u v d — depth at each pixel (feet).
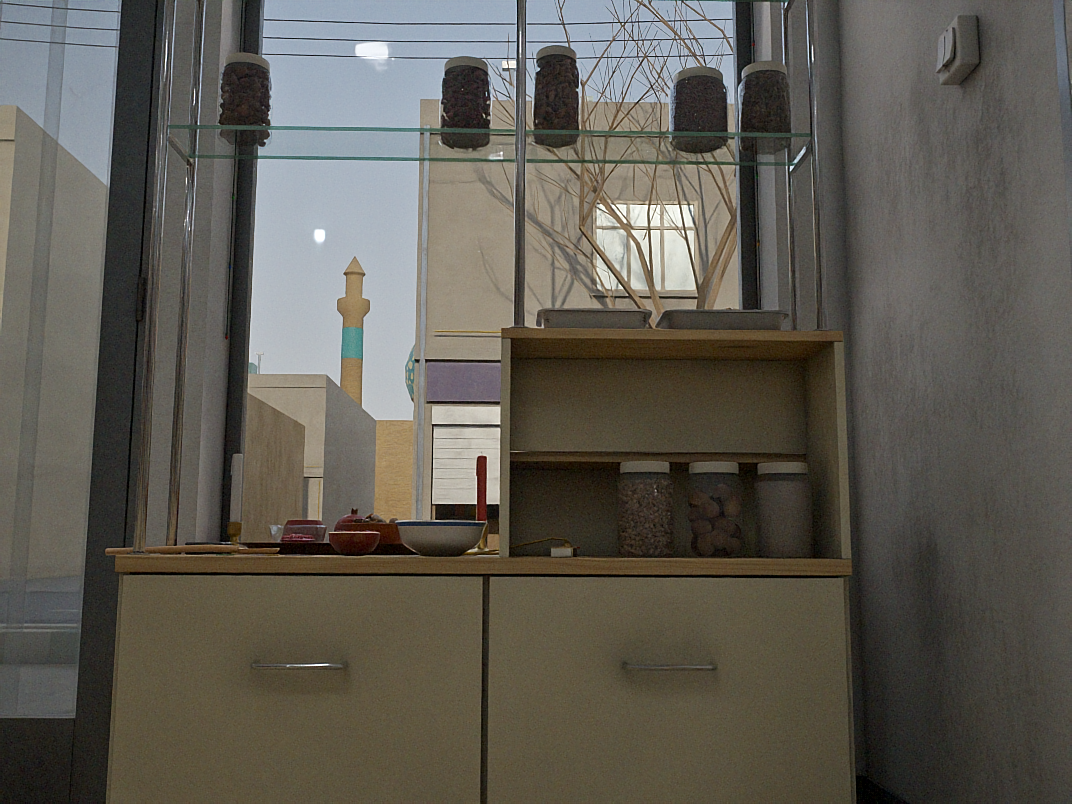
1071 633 4.345
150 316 5.736
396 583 5.534
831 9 7.581
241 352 7.732
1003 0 4.999
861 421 6.988
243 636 5.478
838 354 5.763
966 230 5.387
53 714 6.857
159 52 7.422
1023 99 4.794
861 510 6.973
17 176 7.337
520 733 5.441
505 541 5.580
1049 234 4.551
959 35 5.256
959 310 5.464
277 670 5.458
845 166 7.372
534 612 5.529
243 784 5.375
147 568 5.506
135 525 5.581
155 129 7.343
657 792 5.415
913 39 6.129
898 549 6.299
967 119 5.387
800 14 7.571
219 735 5.406
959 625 5.432
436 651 5.489
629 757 5.436
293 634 5.485
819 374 6.047
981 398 5.199
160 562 5.512
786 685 5.505
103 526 6.953
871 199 6.828
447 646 5.494
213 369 7.340
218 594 5.505
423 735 5.429
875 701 6.674
